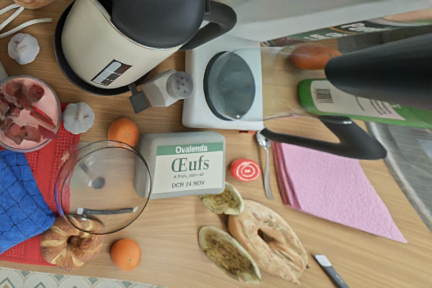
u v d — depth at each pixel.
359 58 0.204
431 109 0.193
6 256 0.349
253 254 0.330
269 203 0.368
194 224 0.361
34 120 0.294
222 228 0.360
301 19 0.282
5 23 0.423
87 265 0.349
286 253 0.336
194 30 0.201
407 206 0.375
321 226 0.365
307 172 0.365
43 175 0.380
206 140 0.325
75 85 0.402
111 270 0.347
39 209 0.335
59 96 0.407
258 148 0.386
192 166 0.318
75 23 0.290
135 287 1.092
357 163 0.370
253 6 0.264
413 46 0.186
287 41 0.386
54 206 0.369
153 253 0.352
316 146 0.266
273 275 0.330
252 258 0.334
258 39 0.371
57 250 0.322
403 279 0.359
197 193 0.311
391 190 0.379
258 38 0.366
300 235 0.361
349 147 0.245
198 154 0.321
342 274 0.355
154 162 0.321
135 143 0.362
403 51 0.187
